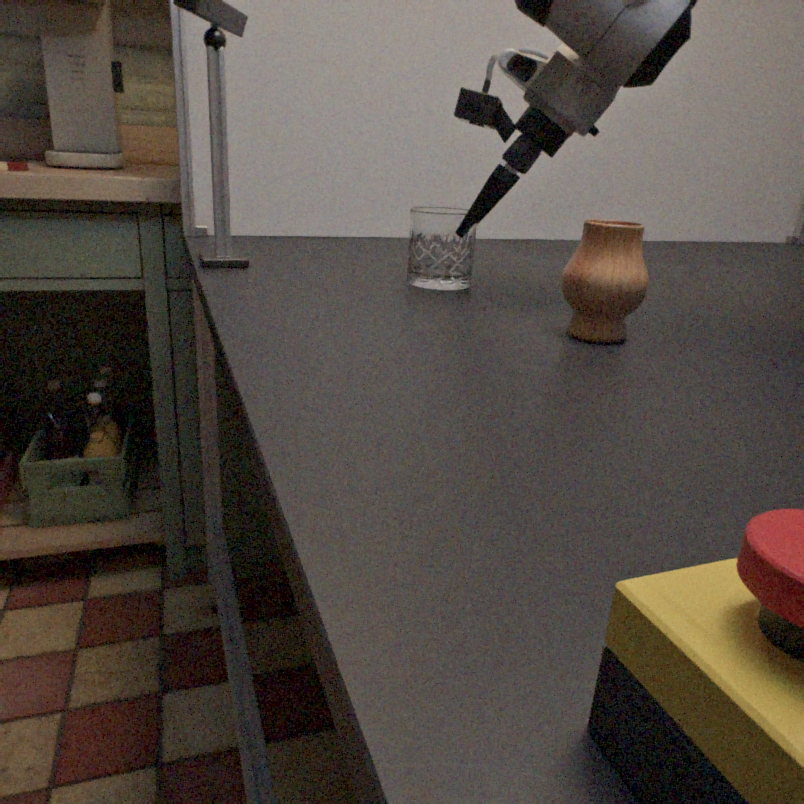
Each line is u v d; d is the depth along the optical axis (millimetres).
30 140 1585
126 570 1512
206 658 1271
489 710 206
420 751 190
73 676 1214
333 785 1033
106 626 1337
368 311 697
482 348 589
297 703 1181
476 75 1232
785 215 1602
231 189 1156
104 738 1089
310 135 1169
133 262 1231
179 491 1415
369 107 1187
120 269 1228
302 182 1192
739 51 1403
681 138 1429
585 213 1412
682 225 1509
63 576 1479
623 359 582
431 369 524
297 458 363
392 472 354
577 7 619
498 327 664
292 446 377
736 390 518
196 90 1085
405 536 296
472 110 758
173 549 1458
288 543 292
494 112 754
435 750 191
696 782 157
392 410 437
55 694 1168
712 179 1493
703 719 154
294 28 1102
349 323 646
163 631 1337
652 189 1448
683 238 1522
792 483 368
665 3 609
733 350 632
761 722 139
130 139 1650
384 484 340
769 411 477
